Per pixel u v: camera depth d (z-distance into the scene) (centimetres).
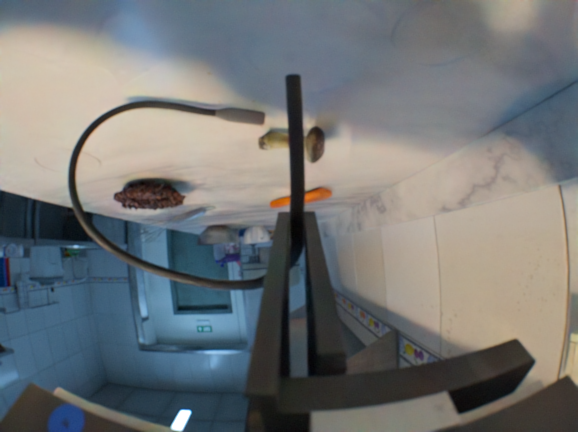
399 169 38.8
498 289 26.3
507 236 25.0
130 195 29.7
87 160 21.2
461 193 30.0
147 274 425.5
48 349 156.8
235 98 16.4
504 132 20.9
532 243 20.9
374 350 56.4
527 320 20.6
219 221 84.0
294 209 9.2
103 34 7.9
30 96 9.5
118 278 259.6
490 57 11.4
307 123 21.4
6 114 9.6
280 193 49.8
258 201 56.0
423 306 46.0
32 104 10.2
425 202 39.4
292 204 9.1
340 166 35.2
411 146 28.4
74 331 205.4
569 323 14.6
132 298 258.1
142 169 27.1
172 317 420.6
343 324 108.1
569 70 9.9
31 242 117.7
